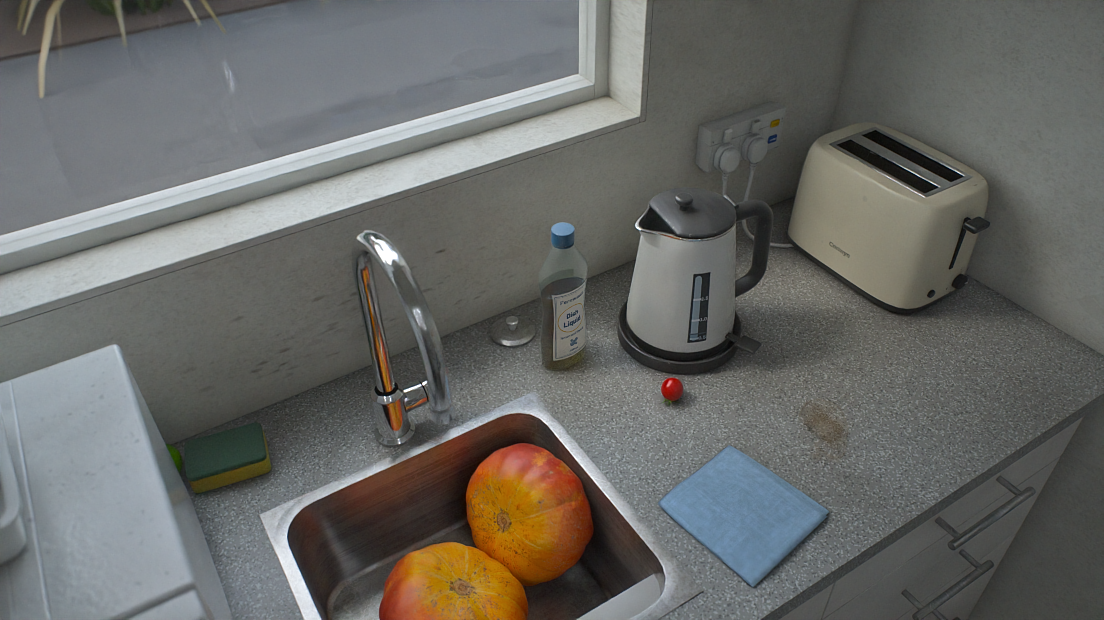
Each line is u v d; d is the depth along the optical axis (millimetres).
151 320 979
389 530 1110
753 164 1337
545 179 1187
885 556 1076
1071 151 1129
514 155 1134
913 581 1220
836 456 1056
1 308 895
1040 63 1124
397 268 787
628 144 1237
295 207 1041
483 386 1162
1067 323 1223
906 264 1208
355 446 1081
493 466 1058
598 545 1077
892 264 1223
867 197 1218
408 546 1145
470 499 1083
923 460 1049
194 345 1029
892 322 1253
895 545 1073
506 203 1173
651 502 1005
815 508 990
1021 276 1261
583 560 1127
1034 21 1111
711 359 1164
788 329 1245
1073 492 1315
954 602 1447
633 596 945
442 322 1232
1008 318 1256
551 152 1166
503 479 1039
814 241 1341
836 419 1104
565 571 1061
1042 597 1443
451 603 951
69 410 766
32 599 617
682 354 1163
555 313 1117
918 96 1305
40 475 707
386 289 1142
